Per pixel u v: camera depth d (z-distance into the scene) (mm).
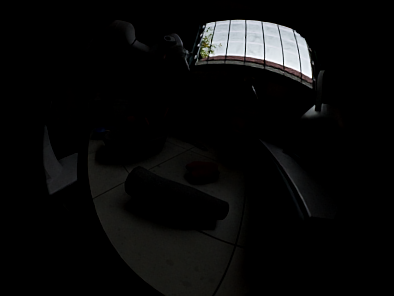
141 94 791
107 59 280
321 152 57
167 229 76
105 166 136
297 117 265
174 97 599
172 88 584
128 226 62
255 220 94
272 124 359
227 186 169
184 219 95
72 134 286
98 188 85
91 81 280
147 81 703
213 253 54
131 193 83
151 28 333
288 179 59
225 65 357
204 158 268
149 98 737
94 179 94
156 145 218
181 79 527
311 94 161
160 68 517
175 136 416
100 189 85
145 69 498
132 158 194
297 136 123
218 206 90
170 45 236
